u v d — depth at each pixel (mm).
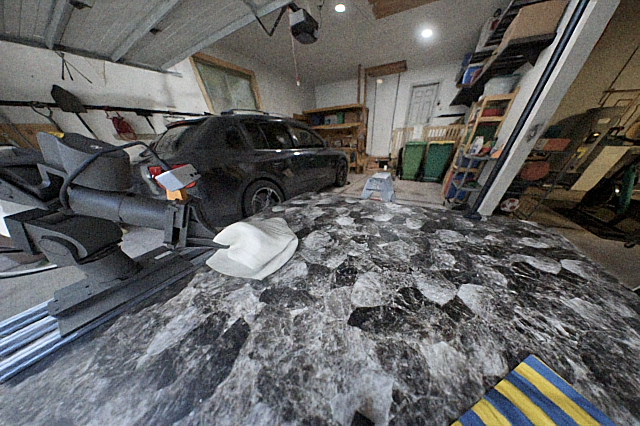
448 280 322
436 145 3988
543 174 1766
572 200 3037
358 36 3086
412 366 201
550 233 462
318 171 3170
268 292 310
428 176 4483
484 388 180
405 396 177
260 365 207
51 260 232
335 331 243
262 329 248
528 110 378
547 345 214
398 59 4049
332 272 353
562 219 2349
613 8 1038
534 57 1641
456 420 160
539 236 450
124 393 182
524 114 385
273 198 2381
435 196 3439
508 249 403
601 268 333
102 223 263
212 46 3024
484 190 510
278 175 2233
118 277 293
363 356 213
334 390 184
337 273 349
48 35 1366
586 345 211
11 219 194
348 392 182
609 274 318
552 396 165
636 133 2993
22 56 1559
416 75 4614
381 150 6208
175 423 162
